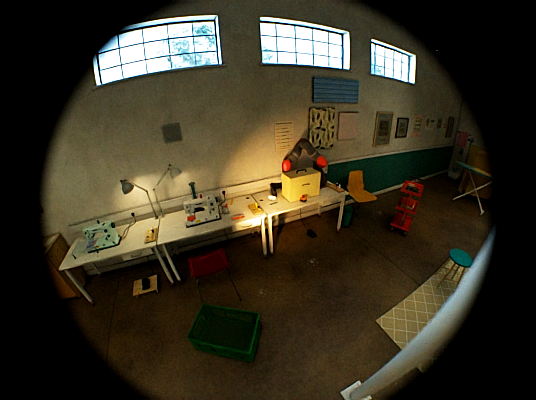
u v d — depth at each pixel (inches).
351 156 133.22
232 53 77.54
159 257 82.30
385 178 160.01
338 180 138.15
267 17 73.90
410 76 125.66
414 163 169.99
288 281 93.41
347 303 79.70
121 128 73.96
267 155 108.72
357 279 90.51
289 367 58.81
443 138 177.01
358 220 133.85
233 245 119.13
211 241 119.65
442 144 181.00
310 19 80.20
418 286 81.01
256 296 86.85
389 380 30.40
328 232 124.69
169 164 84.51
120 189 85.32
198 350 64.77
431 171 192.70
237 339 69.13
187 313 79.25
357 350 61.13
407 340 59.94
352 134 123.12
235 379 55.60
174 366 58.38
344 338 66.13
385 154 146.09
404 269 91.67
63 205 74.68
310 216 142.20
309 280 92.98
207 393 50.81
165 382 52.59
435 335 20.44
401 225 117.52
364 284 87.39
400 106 130.42
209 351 64.22
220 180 104.77
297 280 93.55
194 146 91.39
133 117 74.20
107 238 74.37
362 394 40.08
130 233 84.74
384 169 154.06
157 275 95.01
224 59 77.67
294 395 50.09
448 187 172.67
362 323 70.46
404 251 103.00
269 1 69.73
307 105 103.58
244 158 104.37
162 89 73.95
